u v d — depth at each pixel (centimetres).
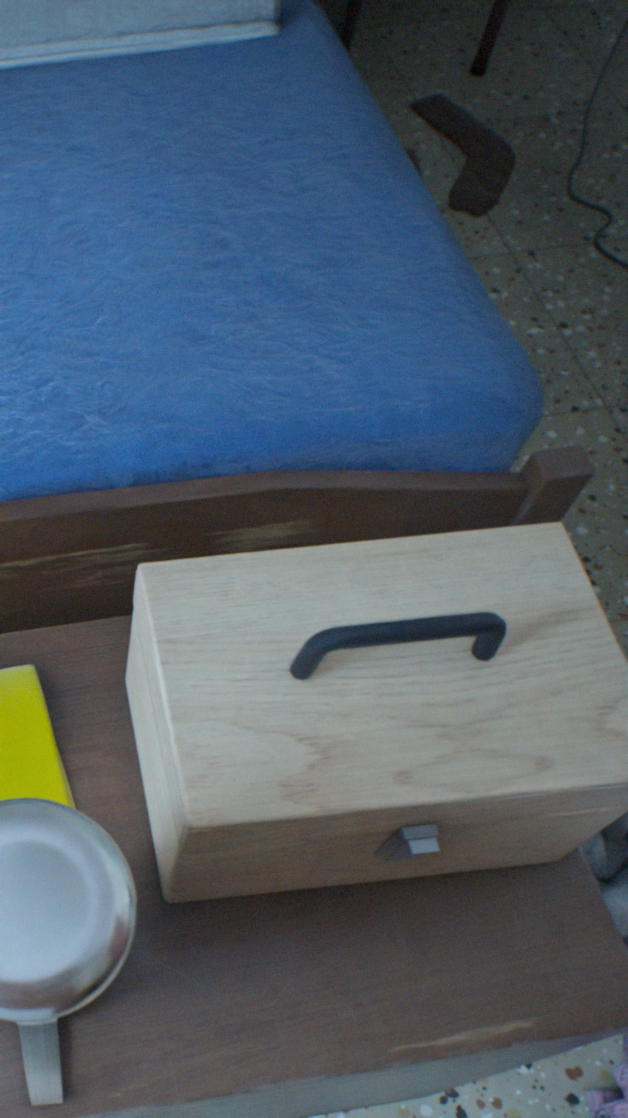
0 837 42.2
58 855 41.9
